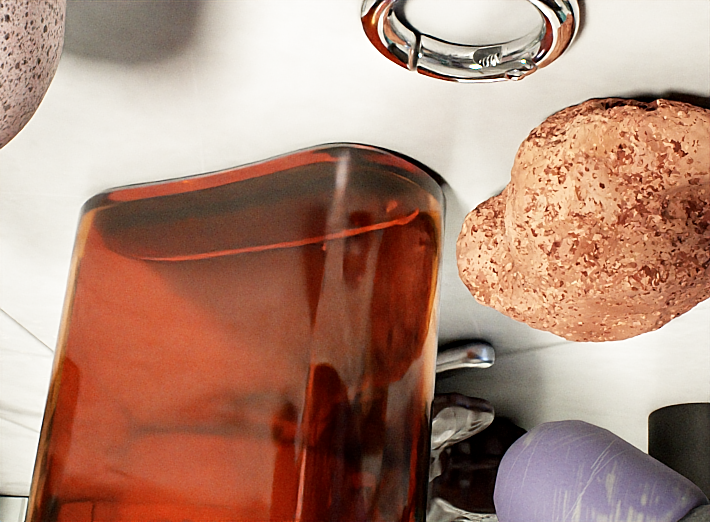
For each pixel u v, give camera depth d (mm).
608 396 442
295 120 283
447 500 464
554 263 256
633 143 240
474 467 466
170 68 267
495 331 393
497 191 306
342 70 262
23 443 576
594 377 424
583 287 257
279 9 244
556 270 257
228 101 278
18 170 318
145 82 273
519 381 435
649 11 234
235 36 254
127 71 270
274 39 254
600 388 434
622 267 252
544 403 455
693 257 250
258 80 269
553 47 234
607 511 116
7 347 449
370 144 290
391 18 234
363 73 262
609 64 251
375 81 265
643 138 240
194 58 263
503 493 123
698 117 242
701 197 246
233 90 273
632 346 395
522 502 121
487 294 287
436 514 476
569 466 120
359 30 248
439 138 285
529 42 238
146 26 253
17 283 391
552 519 119
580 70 254
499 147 286
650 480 118
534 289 270
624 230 247
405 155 293
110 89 277
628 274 252
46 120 293
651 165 240
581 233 254
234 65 264
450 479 464
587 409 457
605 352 402
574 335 280
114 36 258
